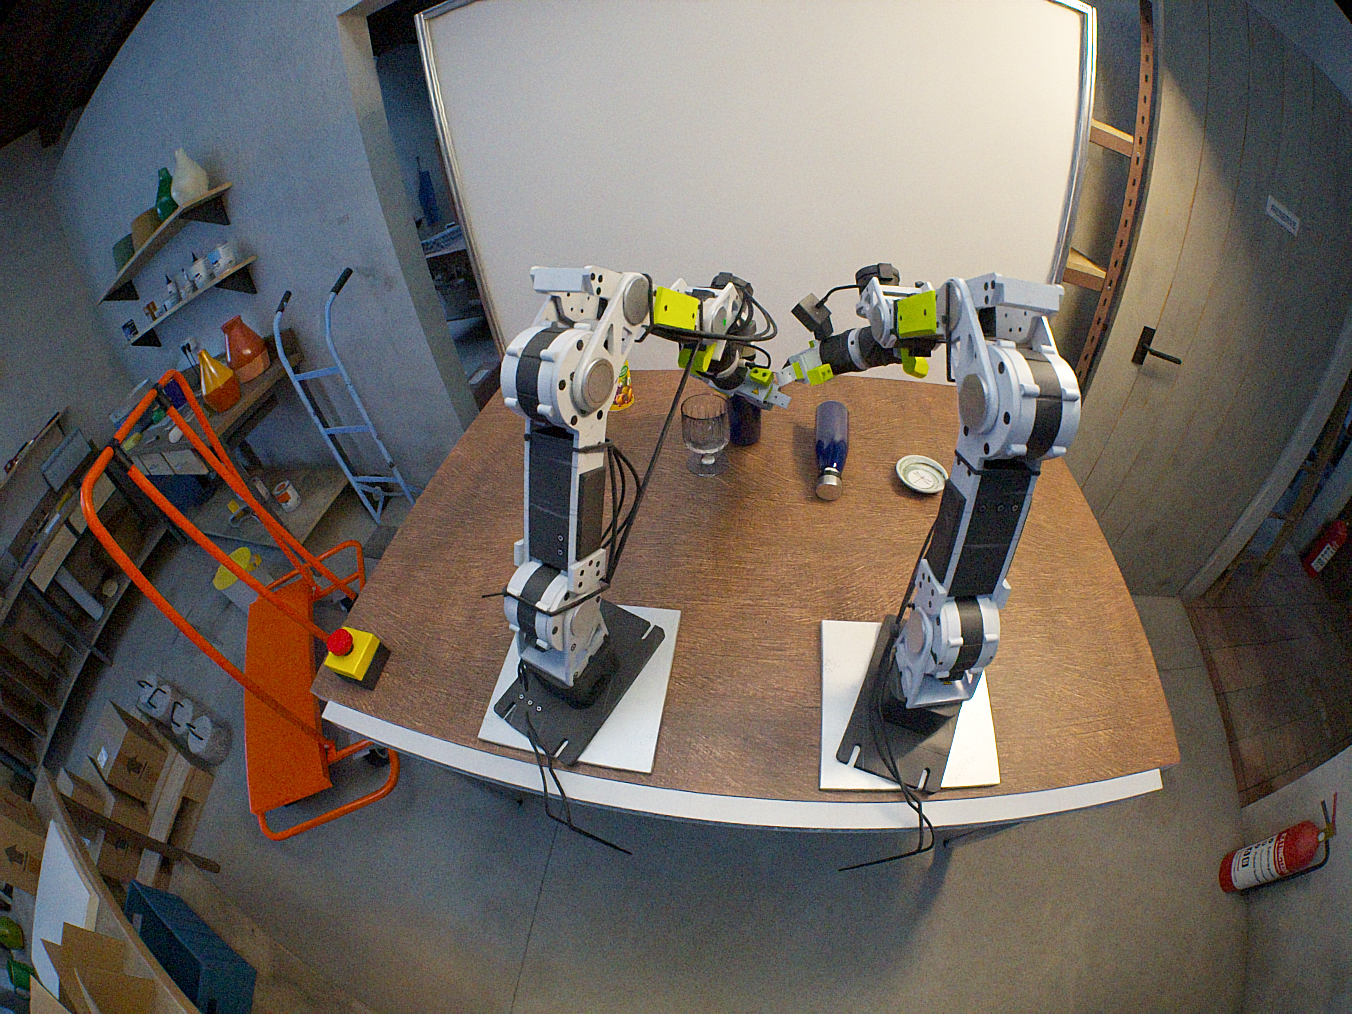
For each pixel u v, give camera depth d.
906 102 0.566
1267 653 1.006
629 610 0.640
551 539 0.440
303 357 1.617
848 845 1.053
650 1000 0.806
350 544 1.749
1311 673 0.814
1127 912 0.663
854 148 0.659
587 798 0.480
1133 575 1.334
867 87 0.564
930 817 0.420
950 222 0.717
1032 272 0.735
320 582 1.859
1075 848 0.873
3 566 0.800
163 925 0.528
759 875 1.029
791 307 0.933
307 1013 0.537
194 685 1.458
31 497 1.116
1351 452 0.737
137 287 1.316
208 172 0.937
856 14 0.458
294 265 1.309
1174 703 1.062
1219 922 0.445
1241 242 0.451
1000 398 0.270
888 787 0.443
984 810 0.411
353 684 0.587
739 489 0.796
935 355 0.940
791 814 0.450
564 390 0.350
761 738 0.512
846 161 0.682
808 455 0.842
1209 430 0.837
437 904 0.977
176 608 1.801
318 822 0.965
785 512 0.751
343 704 0.564
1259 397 0.673
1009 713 0.481
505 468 0.895
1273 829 0.470
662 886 1.030
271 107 0.805
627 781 0.490
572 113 0.676
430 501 0.852
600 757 0.503
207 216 1.012
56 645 1.287
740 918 0.952
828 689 0.535
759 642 0.599
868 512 0.735
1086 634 0.529
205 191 0.931
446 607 0.676
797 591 0.647
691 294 0.584
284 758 1.074
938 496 0.746
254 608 1.491
